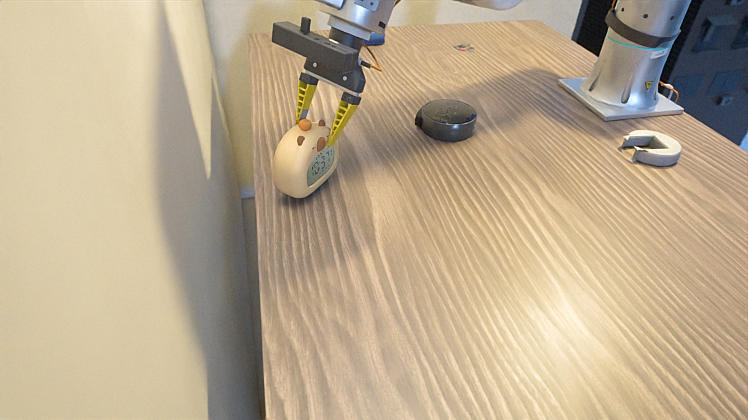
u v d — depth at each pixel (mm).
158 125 517
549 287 599
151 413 336
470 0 595
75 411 222
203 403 530
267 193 739
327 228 678
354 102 675
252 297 1635
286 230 672
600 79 991
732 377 505
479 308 570
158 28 613
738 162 845
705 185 786
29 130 219
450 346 527
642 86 956
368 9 618
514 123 939
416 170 800
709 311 575
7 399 171
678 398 484
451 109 889
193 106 859
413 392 482
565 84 1066
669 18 875
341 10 616
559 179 789
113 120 353
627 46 924
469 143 874
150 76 514
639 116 967
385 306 569
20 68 219
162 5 676
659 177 801
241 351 1048
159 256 431
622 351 527
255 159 815
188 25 987
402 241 660
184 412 434
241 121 1848
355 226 683
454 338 535
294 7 1641
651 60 925
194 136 808
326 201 727
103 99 337
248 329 1344
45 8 259
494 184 773
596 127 934
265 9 1620
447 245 656
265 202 722
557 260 638
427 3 1757
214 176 1045
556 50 1267
